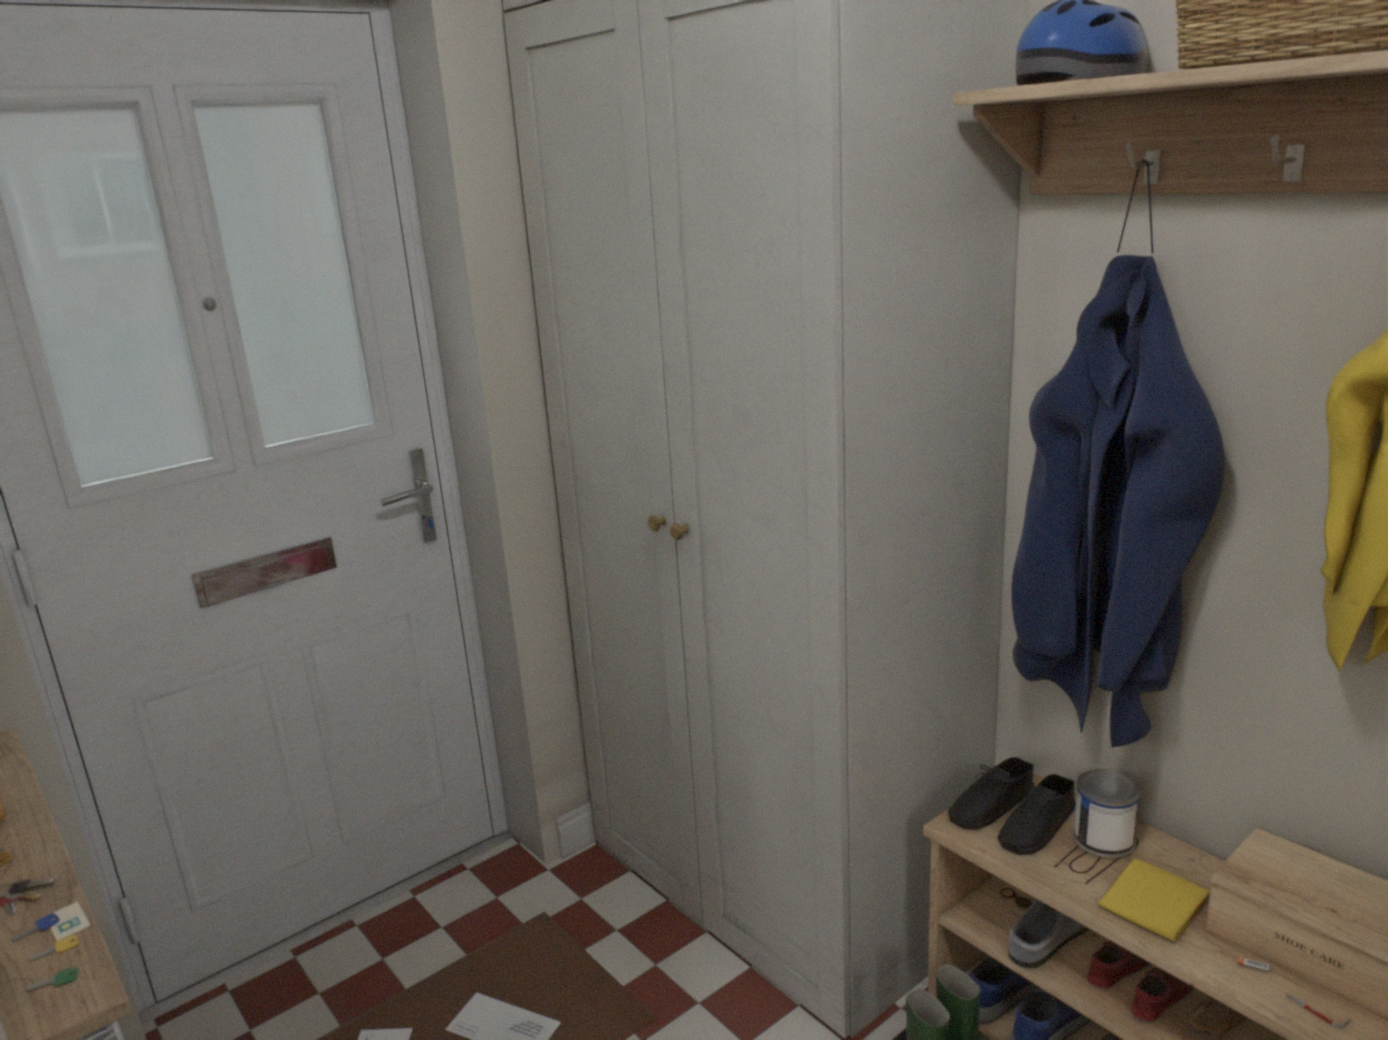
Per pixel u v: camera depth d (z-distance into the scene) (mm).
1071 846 1916
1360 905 1577
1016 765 2113
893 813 2035
